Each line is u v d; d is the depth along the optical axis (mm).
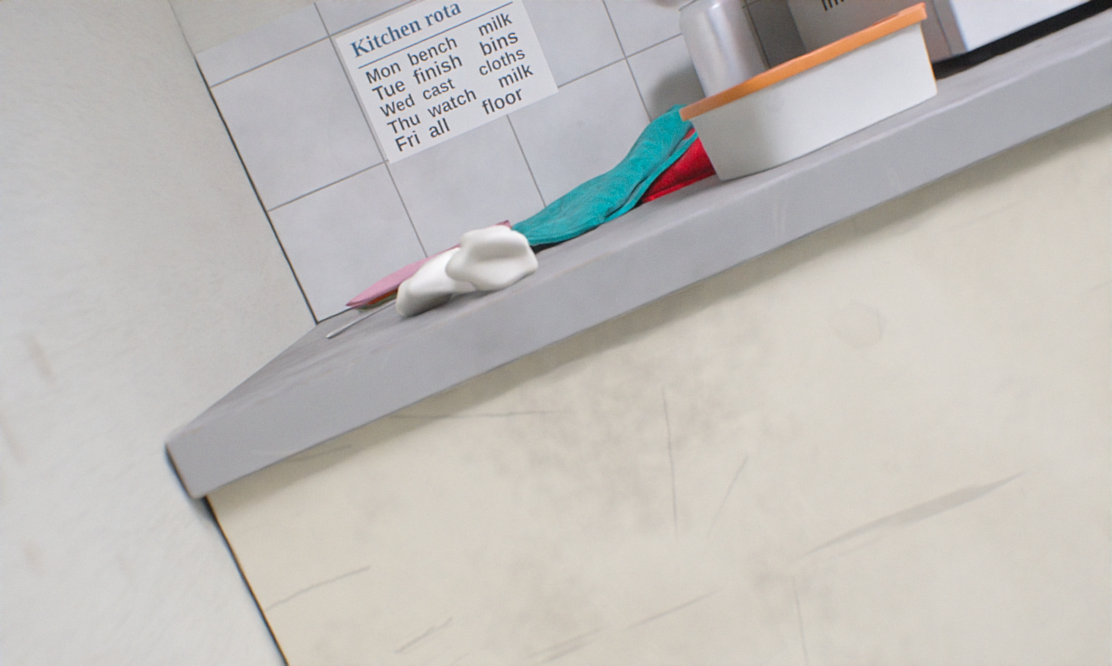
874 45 687
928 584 682
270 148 1175
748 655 681
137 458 584
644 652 677
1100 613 692
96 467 531
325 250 1192
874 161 621
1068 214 657
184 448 619
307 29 1161
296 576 658
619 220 816
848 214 624
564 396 653
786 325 655
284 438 621
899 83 694
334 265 1195
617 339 650
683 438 661
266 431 620
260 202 1191
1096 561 687
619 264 620
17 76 640
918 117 621
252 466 622
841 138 689
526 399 652
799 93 678
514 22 1173
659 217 694
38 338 528
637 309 649
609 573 669
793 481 668
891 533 676
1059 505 680
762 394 660
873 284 655
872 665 687
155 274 742
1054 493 679
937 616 685
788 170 636
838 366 660
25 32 684
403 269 1114
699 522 668
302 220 1187
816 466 668
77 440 523
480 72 1177
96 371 579
